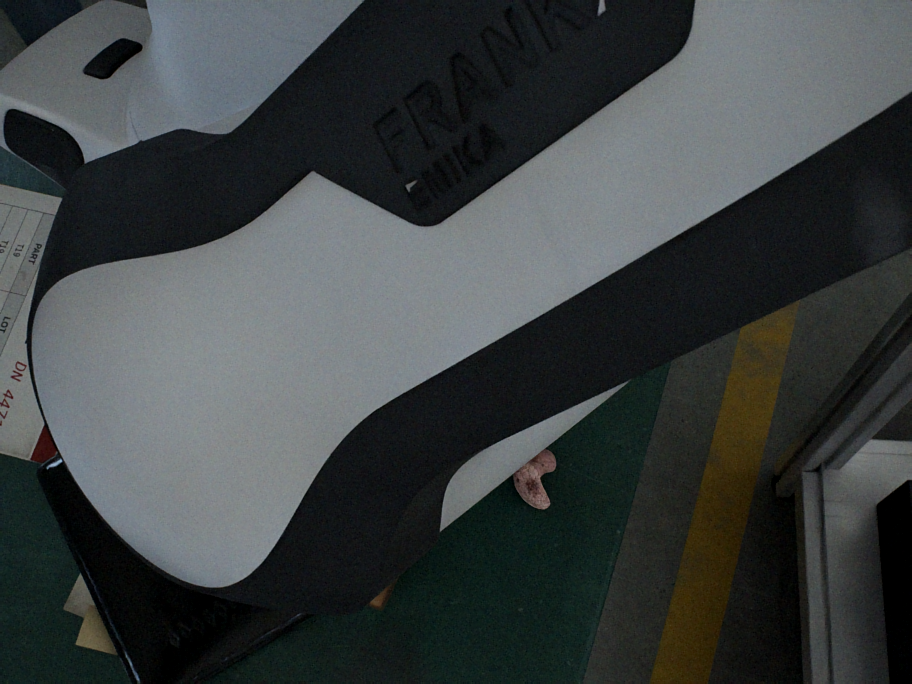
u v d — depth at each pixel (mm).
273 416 181
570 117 129
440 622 561
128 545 232
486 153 138
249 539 199
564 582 564
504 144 136
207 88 292
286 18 266
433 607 563
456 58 138
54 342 207
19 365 621
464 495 219
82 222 204
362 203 155
